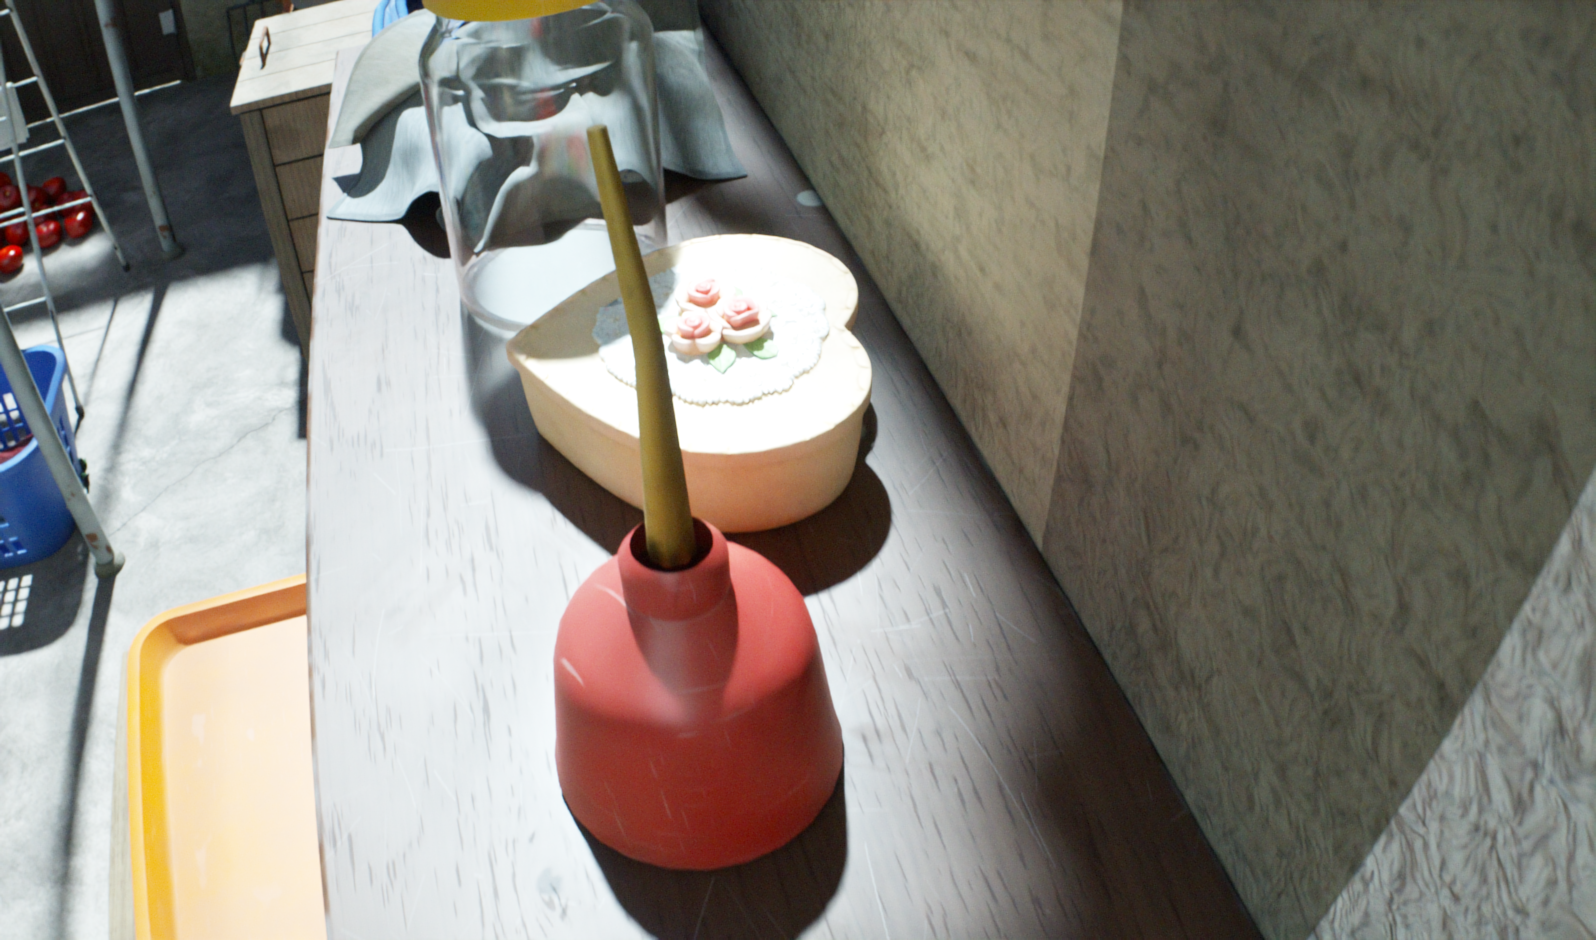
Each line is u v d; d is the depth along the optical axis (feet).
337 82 2.062
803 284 1.312
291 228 5.970
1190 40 0.751
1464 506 0.592
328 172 1.794
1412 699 0.661
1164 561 0.951
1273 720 0.825
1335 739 0.750
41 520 6.249
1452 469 0.597
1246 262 0.754
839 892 0.918
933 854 0.944
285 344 8.046
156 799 2.527
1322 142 0.647
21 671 5.790
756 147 1.812
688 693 0.840
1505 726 0.579
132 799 2.469
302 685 2.844
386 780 0.984
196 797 2.572
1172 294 0.856
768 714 0.863
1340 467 0.700
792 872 0.932
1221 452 0.835
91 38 11.041
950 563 1.182
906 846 0.950
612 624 0.859
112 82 11.474
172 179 10.047
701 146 1.752
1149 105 0.823
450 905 0.898
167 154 10.458
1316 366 0.704
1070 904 0.906
